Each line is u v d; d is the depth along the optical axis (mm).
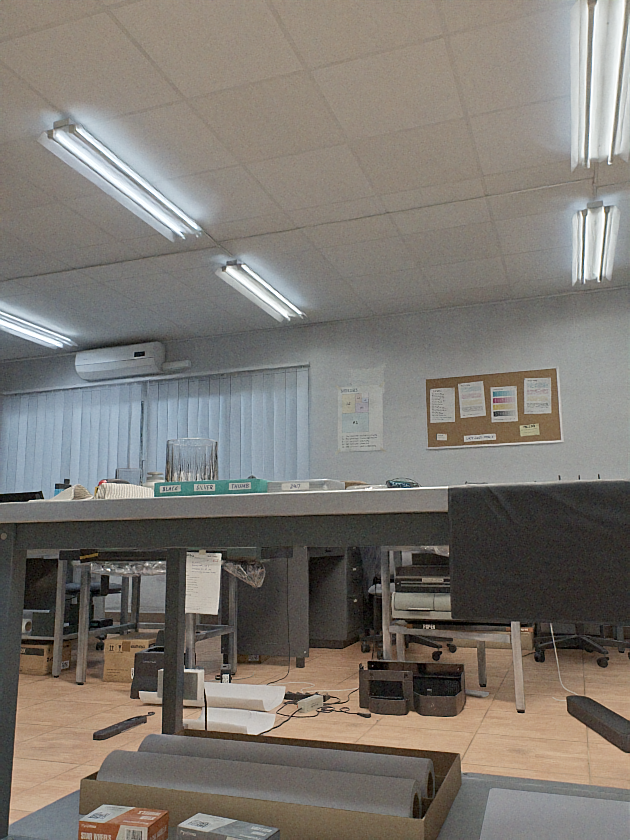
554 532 968
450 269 5383
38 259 5130
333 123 3504
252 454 6598
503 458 5883
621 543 938
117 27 2853
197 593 3577
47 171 3933
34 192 4164
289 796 1250
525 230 4727
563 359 5844
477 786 1496
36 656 4099
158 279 5529
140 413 7092
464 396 6061
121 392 7182
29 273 5392
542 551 969
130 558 3723
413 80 3189
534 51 3015
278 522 1162
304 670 4123
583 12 2699
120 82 3186
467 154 3796
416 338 6300
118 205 4326
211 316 6434
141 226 4611
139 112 3403
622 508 944
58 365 7611
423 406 6182
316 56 3027
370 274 5461
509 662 4346
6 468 7545
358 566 5296
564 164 3911
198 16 2796
